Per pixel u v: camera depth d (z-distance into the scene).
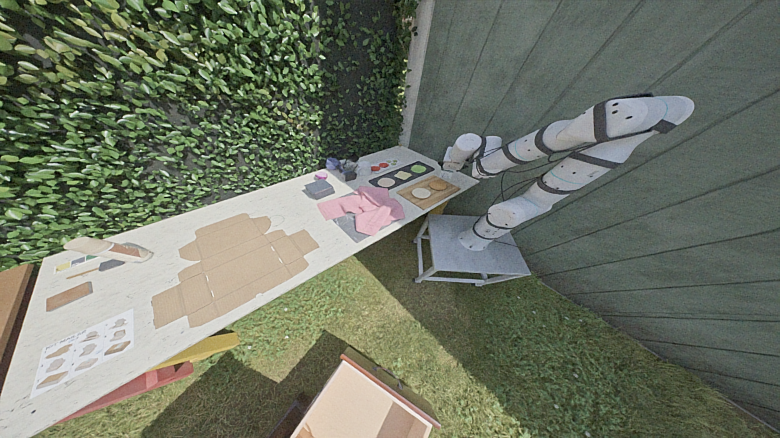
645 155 0.628
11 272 0.670
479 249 0.927
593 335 1.126
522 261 0.897
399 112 1.235
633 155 0.647
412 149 1.447
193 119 0.709
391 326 1.133
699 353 0.902
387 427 0.771
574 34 0.575
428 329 1.125
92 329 0.554
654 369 1.015
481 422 0.855
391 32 0.879
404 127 1.333
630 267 0.878
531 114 0.778
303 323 1.118
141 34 0.492
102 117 0.567
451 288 1.321
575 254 1.035
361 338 1.096
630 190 0.709
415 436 0.707
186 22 0.539
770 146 0.472
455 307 1.225
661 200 0.668
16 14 0.410
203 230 0.822
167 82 0.582
